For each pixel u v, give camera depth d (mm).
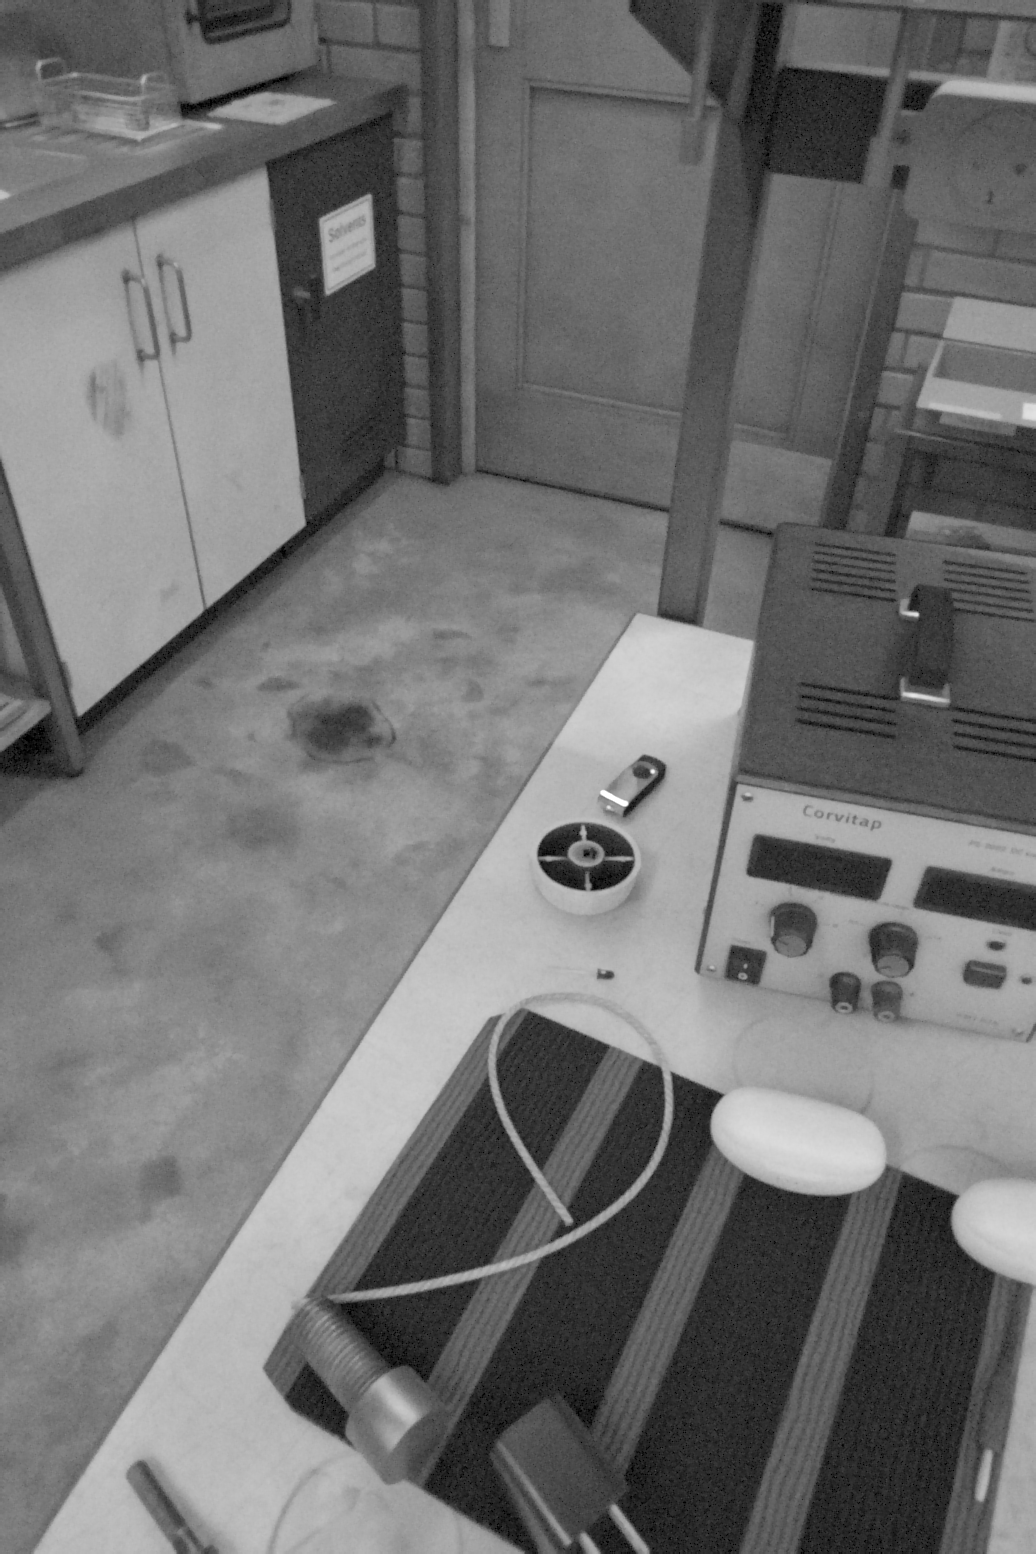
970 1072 529
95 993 1606
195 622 2259
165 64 1941
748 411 2490
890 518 2381
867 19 1976
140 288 1759
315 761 1995
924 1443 406
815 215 2204
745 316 680
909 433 1934
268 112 1993
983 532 2216
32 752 1998
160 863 1800
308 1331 413
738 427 2510
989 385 2026
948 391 1848
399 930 1706
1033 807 465
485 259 2508
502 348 2619
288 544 2502
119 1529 384
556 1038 534
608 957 577
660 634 798
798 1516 388
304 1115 1466
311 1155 490
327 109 2049
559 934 588
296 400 2254
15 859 1800
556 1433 378
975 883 477
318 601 2384
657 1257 456
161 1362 425
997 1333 436
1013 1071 530
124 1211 1363
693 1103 509
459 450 2793
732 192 633
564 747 702
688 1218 468
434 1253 455
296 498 2347
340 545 2561
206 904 1737
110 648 1931
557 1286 446
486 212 2444
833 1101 516
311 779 1959
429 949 578
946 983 519
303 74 2288
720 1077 524
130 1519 387
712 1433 407
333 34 2266
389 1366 406
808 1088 521
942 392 1847
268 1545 382
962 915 489
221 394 2020
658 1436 406
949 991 522
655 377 2528
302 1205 473
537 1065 523
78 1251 1325
